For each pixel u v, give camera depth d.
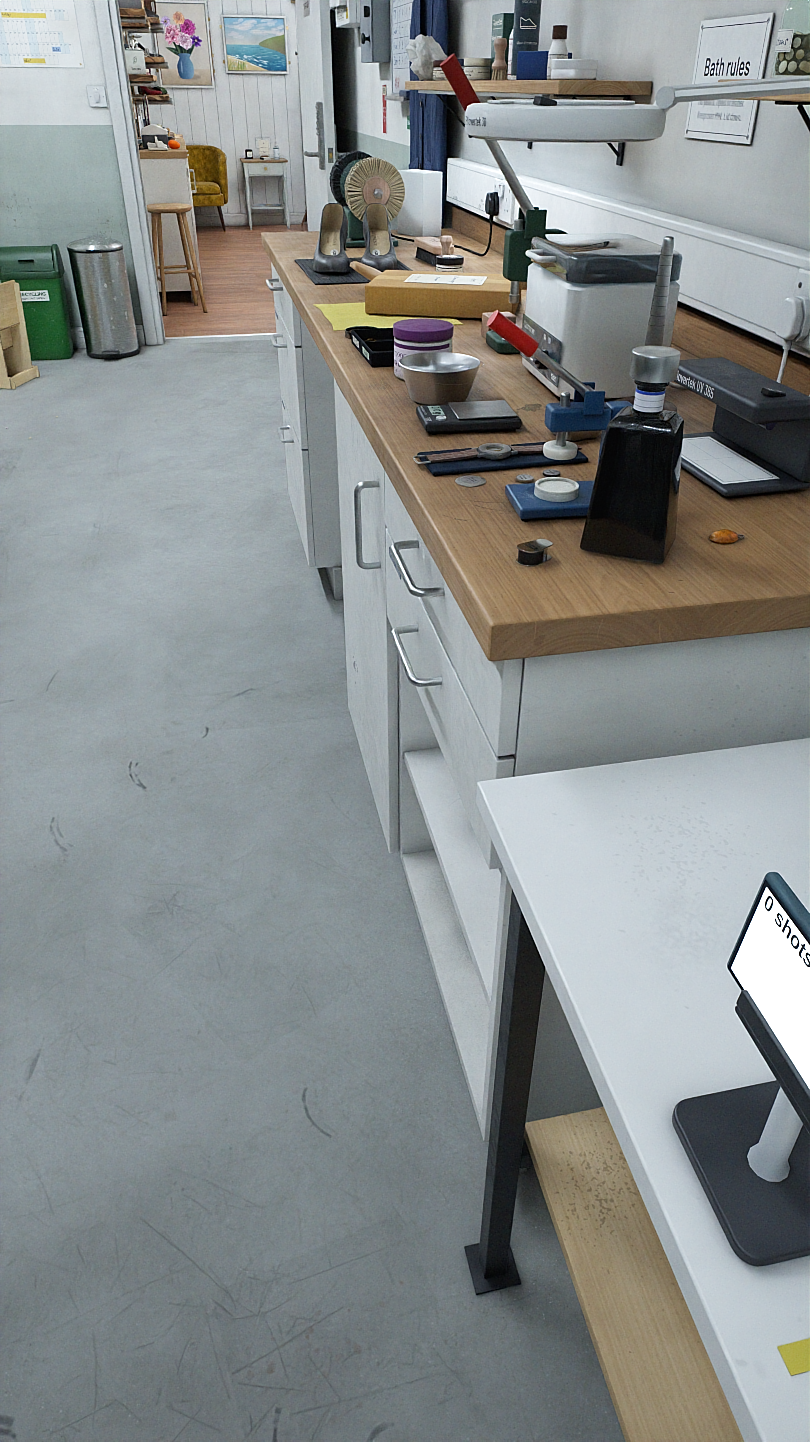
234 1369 1.098
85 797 1.973
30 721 2.206
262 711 2.247
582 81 1.548
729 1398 0.427
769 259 1.241
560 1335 1.130
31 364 4.742
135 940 1.645
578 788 0.768
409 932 1.665
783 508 0.963
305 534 2.672
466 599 0.819
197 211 9.744
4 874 1.780
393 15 3.273
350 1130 1.349
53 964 1.599
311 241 2.565
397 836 1.663
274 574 2.874
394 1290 1.171
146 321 5.288
